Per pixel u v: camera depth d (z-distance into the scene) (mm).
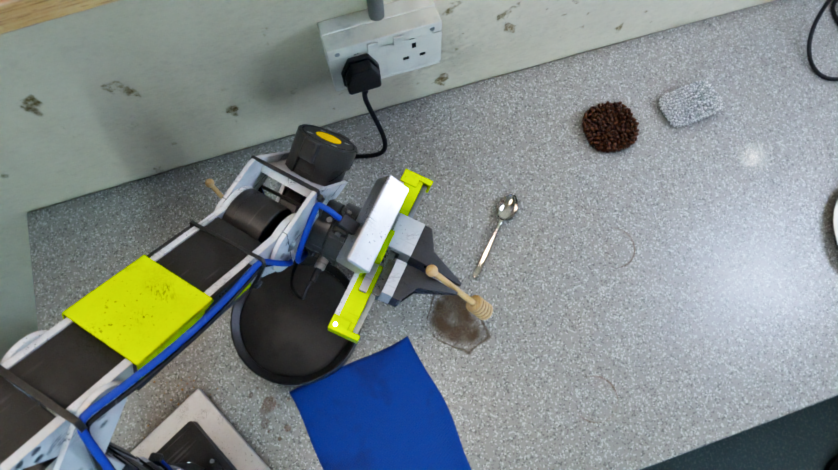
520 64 939
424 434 770
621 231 857
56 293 841
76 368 373
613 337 808
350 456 763
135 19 613
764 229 854
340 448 766
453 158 900
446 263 846
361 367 800
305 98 844
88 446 348
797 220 858
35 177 812
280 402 787
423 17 705
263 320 808
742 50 956
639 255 845
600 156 897
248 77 761
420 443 766
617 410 776
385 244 570
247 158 906
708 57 952
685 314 816
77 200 888
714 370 790
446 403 783
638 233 856
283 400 788
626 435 766
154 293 427
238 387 794
